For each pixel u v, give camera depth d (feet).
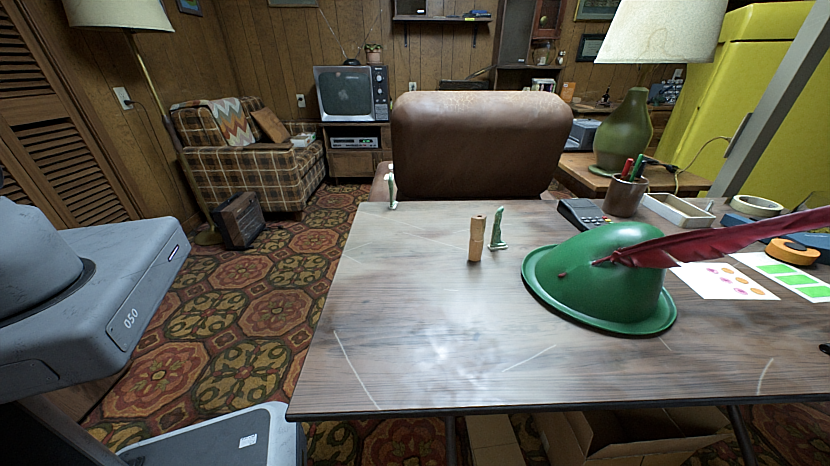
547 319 1.505
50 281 1.089
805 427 3.312
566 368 1.264
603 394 1.166
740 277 1.802
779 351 1.343
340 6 8.198
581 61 9.114
